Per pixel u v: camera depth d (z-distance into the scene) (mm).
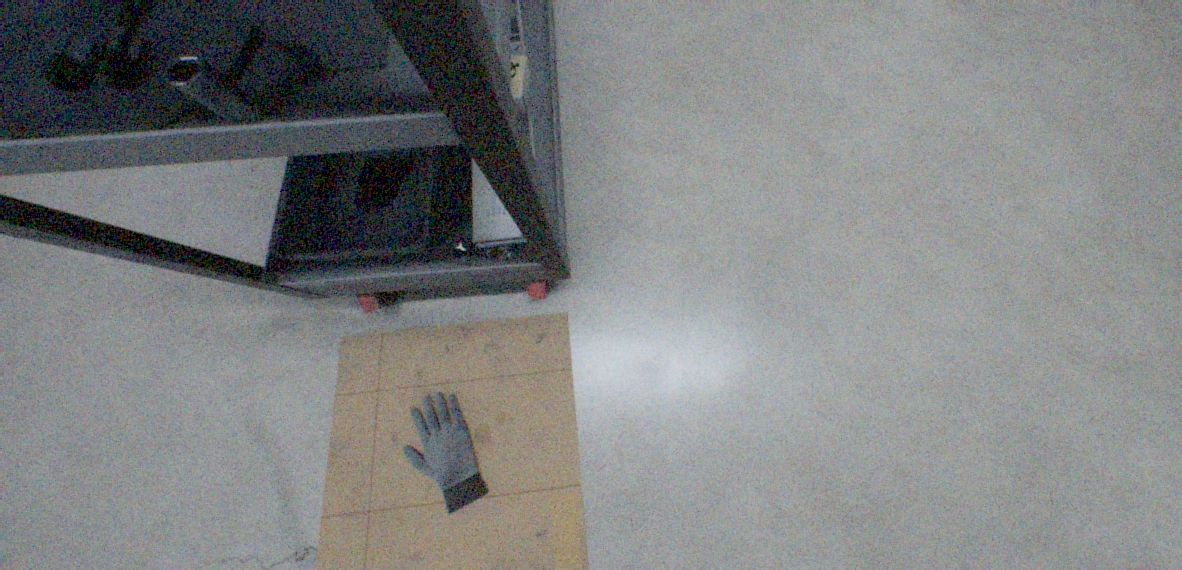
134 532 601
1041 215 783
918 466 633
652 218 779
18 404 661
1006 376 680
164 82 239
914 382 676
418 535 596
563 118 860
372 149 227
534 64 654
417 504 609
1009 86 892
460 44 157
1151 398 669
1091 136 847
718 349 694
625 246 759
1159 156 830
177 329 704
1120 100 879
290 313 714
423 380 671
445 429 627
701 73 902
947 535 602
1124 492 621
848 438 647
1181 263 750
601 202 791
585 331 704
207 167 816
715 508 613
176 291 727
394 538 594
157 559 589
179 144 207
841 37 940
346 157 591
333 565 583
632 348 695
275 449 639
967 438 647
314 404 662
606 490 621
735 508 613
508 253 524
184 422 653
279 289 514
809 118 861
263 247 757
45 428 649
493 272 533
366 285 543
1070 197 797
